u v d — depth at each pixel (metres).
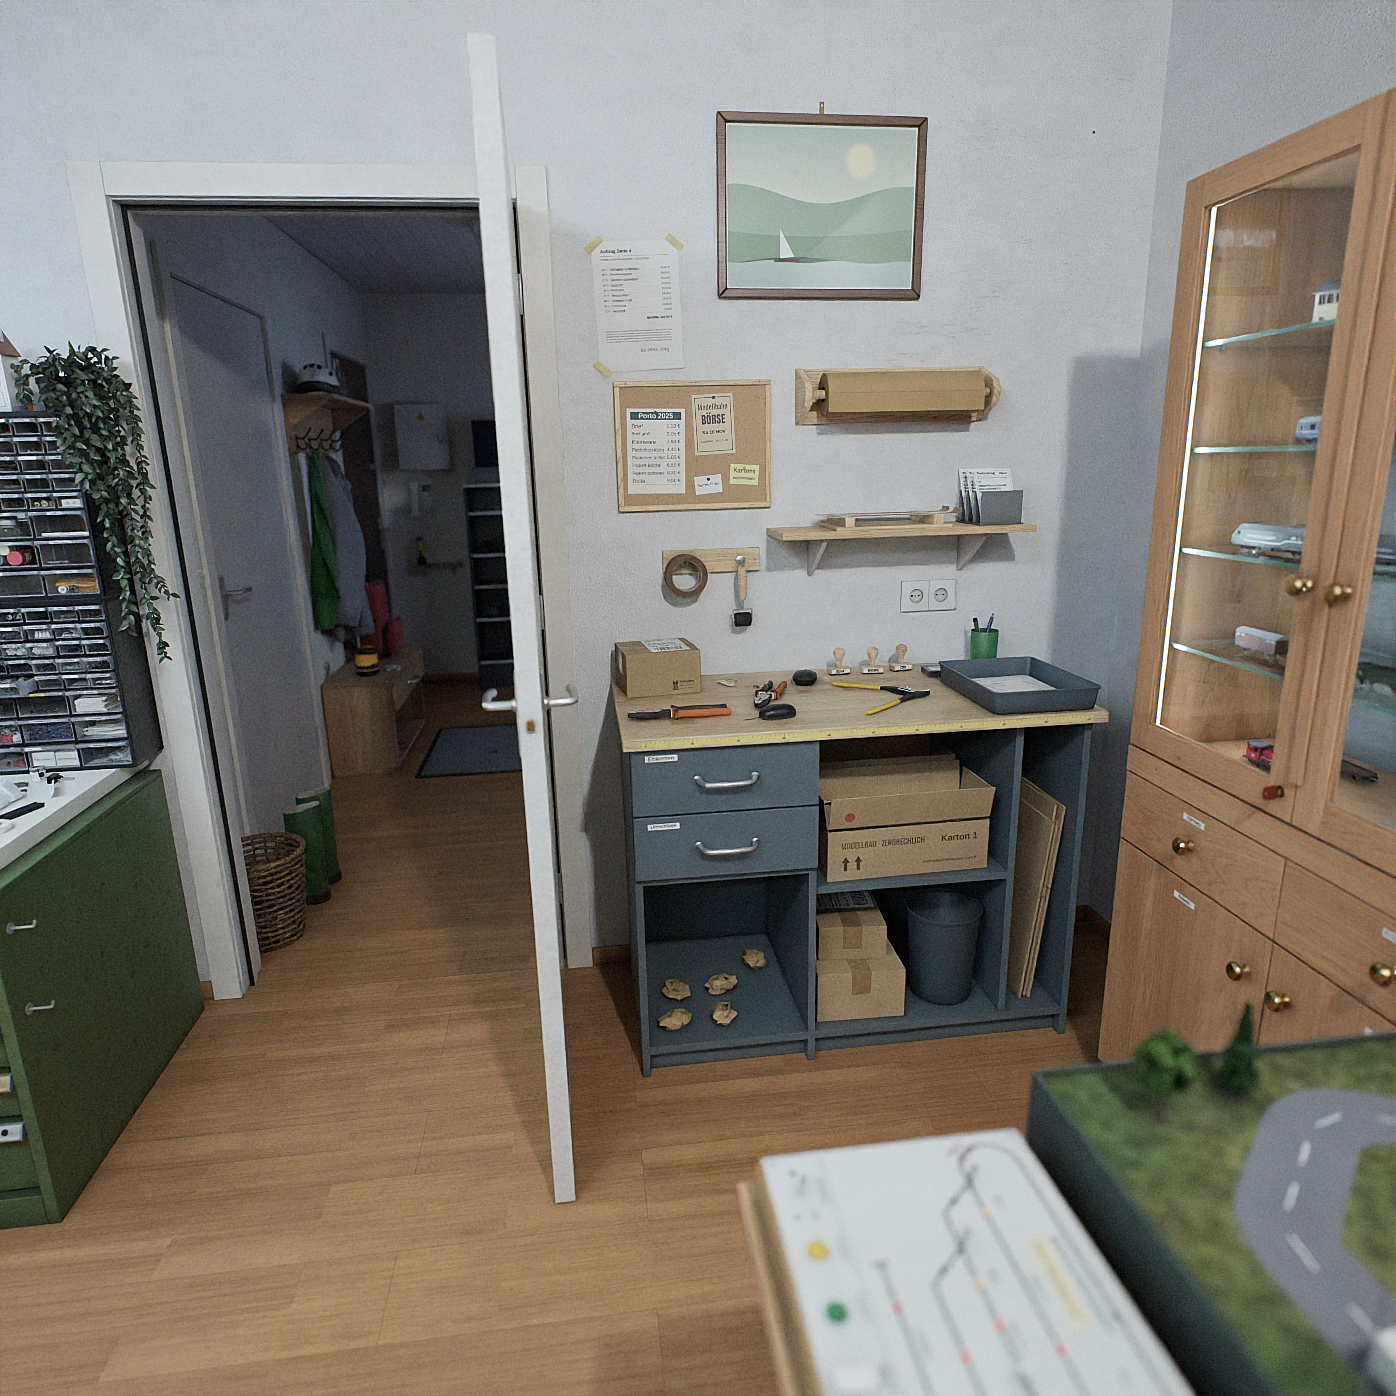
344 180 2.093
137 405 2.154
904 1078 2.160
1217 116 2.105
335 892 3.176
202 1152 1.982
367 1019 2.443
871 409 2.253
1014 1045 2.269
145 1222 1.801
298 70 2.042
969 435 2.437
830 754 2.526
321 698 4.257
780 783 2.020
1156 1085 0.806
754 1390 1.447
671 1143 1.974
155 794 2.289
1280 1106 0.844
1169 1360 0.695
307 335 4.359
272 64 2.033
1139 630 2.508
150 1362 1.518
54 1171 1.790
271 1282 1.661
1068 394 2.442
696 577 2.440
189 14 1.991
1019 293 2.361
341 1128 2.043
